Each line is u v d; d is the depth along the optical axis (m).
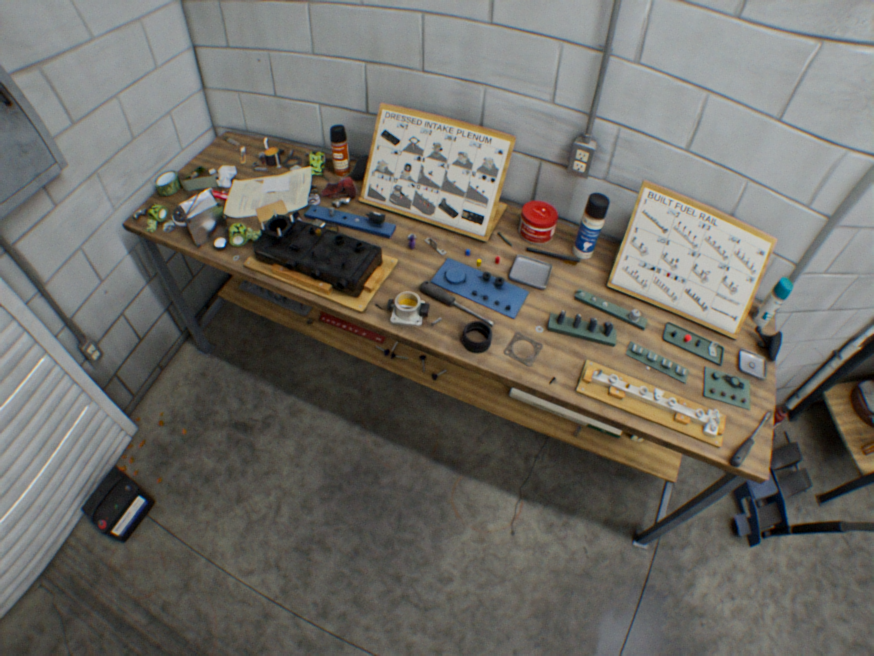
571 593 1.727
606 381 1.214
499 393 2.016
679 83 1.066
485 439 2.103
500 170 1.423
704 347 1.320
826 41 0.831
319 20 1.353
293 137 1.824
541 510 1.926
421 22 1.249
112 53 1.307
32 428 1.462
